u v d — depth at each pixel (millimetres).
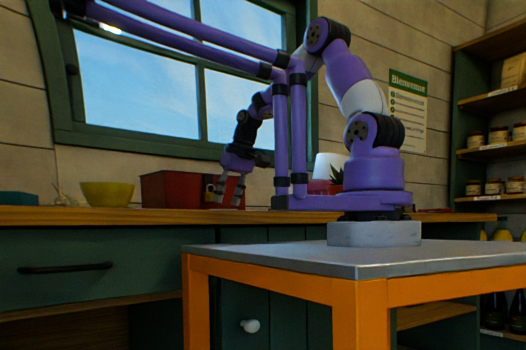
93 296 677
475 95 2320
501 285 463
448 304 1550
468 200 2191
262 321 890
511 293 2389
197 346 728
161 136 1344
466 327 1559
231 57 516
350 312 356
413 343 1739
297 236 942
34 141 1081
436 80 2181
